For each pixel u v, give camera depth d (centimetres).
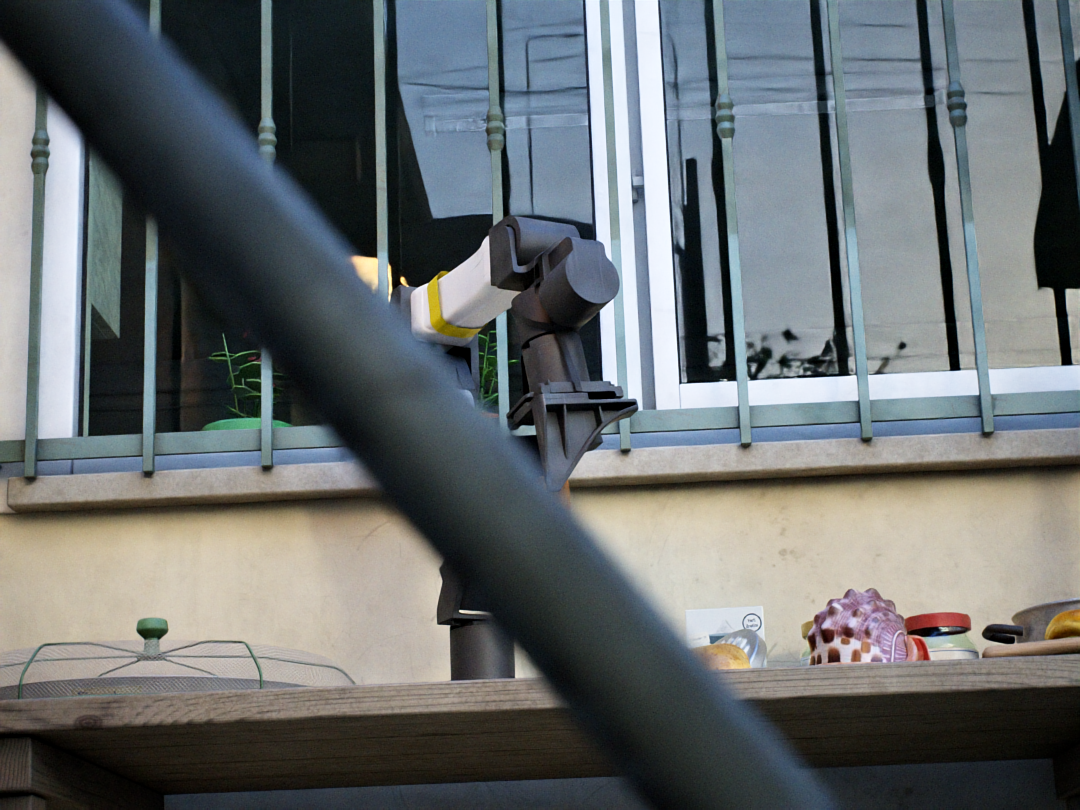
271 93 258.3
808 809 22.8
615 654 23.2
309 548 247.8
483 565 23.6
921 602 242.8
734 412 245.6
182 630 245.8
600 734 23.4
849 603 197.7
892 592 243.2
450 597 204.4
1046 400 244.2
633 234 256.9
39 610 247.3
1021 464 245.0
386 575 246.5
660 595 244.4
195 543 248.6
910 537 244.9
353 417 24.2
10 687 200.4
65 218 260.5
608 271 195.6
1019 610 242.0
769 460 244.0
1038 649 185.6
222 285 25.0
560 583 23.4
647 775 23.1
